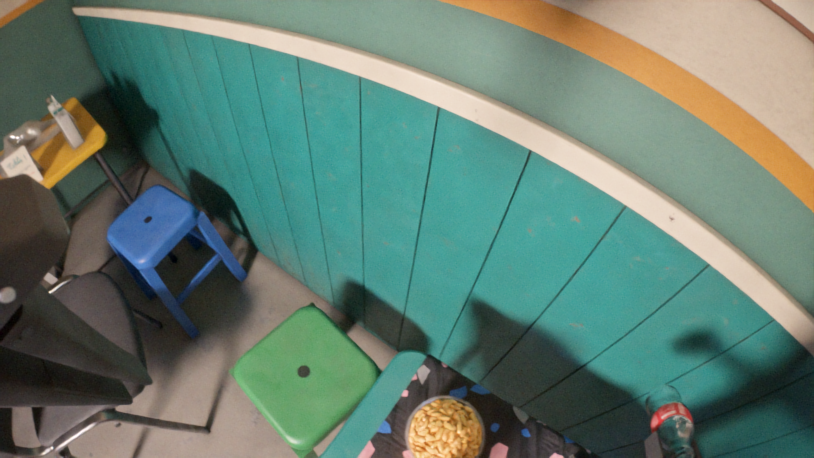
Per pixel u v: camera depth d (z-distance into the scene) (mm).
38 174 818
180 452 1106
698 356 465
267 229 1308
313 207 966
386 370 577
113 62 1180
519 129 438
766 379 375
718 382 459
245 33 610
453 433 458
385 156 654
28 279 78
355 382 833
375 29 474
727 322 389
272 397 806
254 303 1438
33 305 93
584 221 476
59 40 1101
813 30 124
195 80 873
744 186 282
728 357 418
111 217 1683
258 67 679
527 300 680
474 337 910
